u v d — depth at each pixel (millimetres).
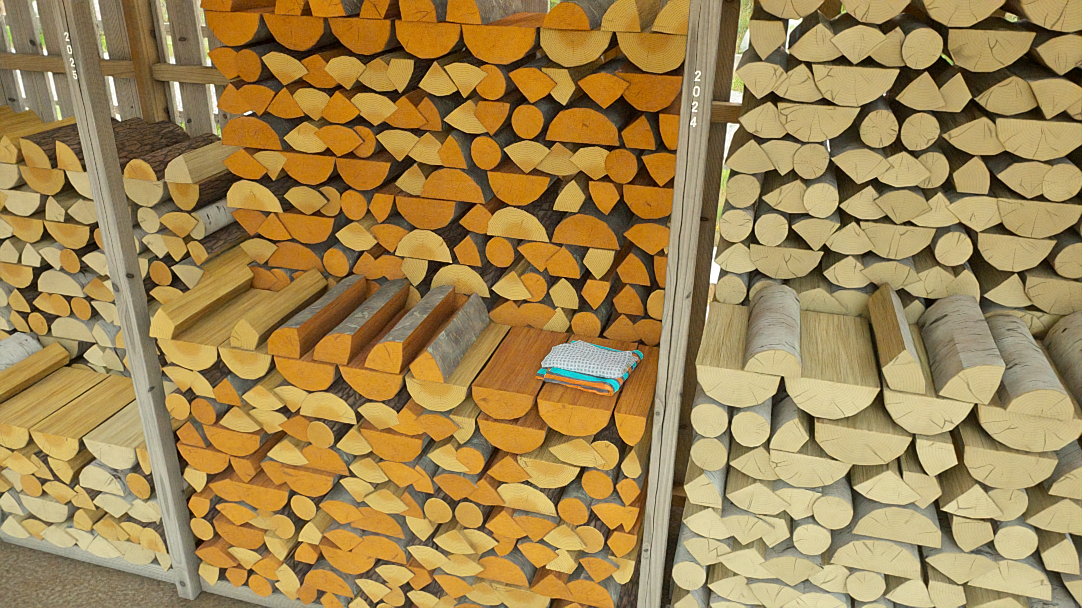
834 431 1606
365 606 2202
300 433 2015
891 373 1546
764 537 1760
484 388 1815
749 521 1745
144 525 2316
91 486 2303
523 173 1978
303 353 1927
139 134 2423
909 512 1638
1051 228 1691
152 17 2562
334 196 2144
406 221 2165
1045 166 1651
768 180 1930
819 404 1610
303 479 2056
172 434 2168
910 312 1837
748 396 1632
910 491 1621
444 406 1853
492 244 2068
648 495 1774
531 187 1974
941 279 1796
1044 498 1587
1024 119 1626
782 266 1891
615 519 1848
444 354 1855
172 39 2579
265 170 2152
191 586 2333
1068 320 1700
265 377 2053
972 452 1547
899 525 1655
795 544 1749
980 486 1584
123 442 2223
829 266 1868
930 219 1755
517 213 2013
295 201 2165
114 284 1955
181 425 2302
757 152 1793
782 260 1885
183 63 2602
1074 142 1615
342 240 2174
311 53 2080
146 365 2039
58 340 2629
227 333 2030
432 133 2001
